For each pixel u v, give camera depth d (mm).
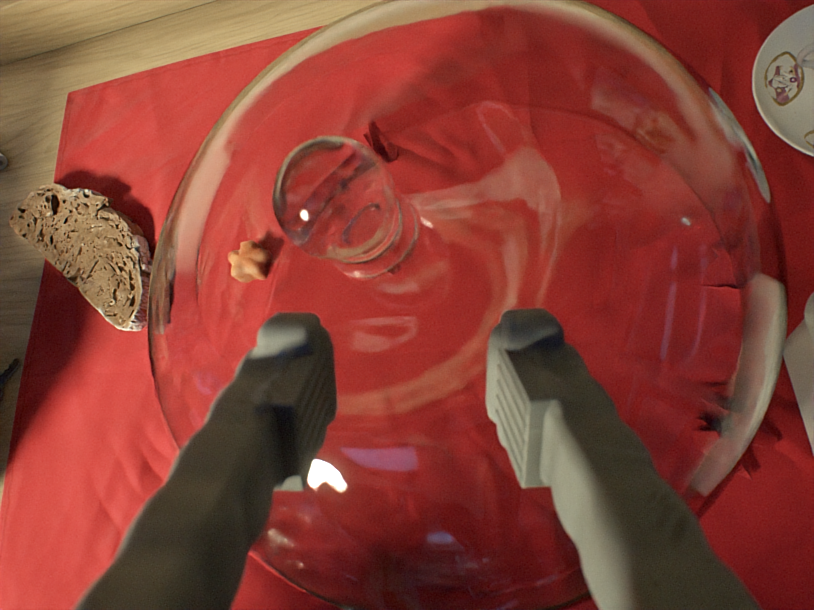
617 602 107
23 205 520
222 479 120
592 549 115
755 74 350
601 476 120
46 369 487
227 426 136
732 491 314
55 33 567
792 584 295
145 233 488
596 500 115
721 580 95
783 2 369
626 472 121
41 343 496
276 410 142
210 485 118
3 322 518
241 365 162
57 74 578
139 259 469
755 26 371
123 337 469
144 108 525
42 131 564
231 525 114
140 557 102
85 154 535
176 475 121
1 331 516
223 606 111
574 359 162
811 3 363
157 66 535
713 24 380
